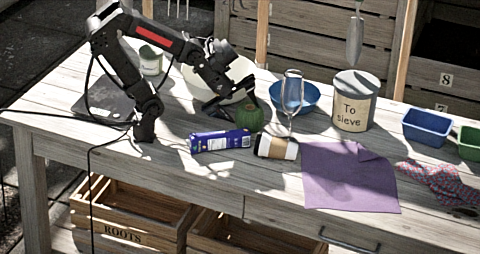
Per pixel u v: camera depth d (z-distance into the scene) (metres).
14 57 4.208
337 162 2.091
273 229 2.559
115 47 1.993
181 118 2.250
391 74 3.447
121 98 2.299
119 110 2.244
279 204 1.964
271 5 3.572
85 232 2.514
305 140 2.175
